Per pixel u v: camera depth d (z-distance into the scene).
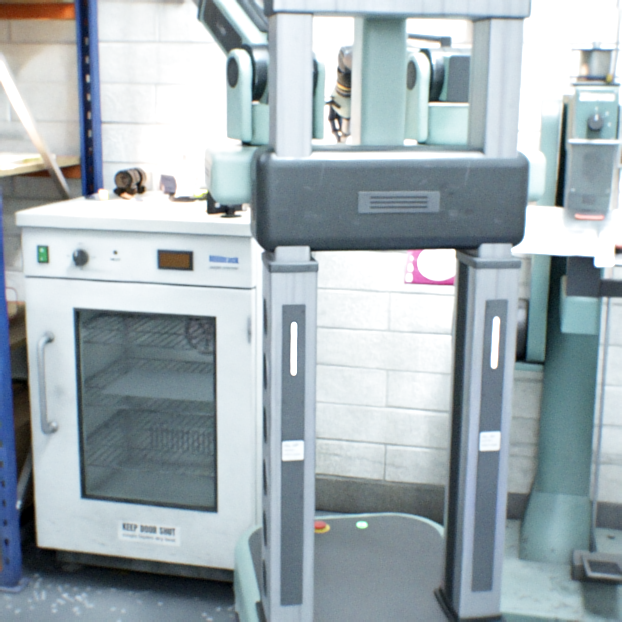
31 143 2.892
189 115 2.772
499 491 1.765
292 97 1.574
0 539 2.432
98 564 2.515
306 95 1.577
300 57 1.563
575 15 2.503
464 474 1.756
